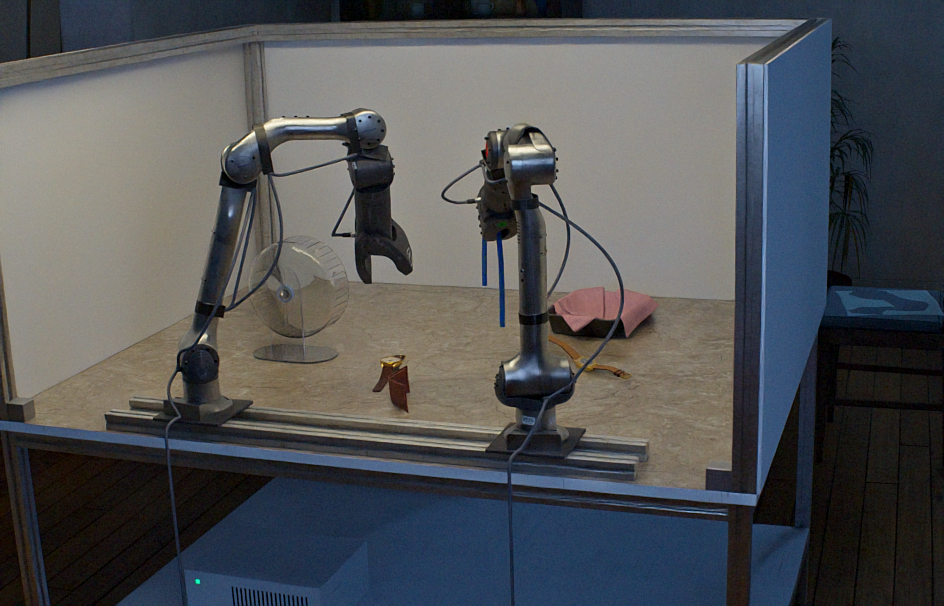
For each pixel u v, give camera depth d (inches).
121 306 116.53
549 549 125.53
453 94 130.27
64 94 107.02
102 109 112.19
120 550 148.87
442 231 134.07
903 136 229.91
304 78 134.75
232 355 114.62
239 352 115.42
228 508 159.85
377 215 97.65
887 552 142.03
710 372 106.06
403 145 133.16
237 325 123.73
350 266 138.18
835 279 223.50
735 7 232.88
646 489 84.76
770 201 79.61
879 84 228.97
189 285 127.19
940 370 174.30
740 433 81.94
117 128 114.47
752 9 232.13
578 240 129.88
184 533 153.11
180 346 95.57
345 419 94.72
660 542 126.07
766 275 79.37
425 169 133.05
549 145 84.08
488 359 111.32
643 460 88.37
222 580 111.63
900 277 235.92
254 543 117.43
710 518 84.30
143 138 118.39
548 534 128.75
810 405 124.77
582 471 86.36
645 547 125.16
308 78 134.62
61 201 107.52
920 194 231.44
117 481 168.87
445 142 131.71
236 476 169.60
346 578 113.75
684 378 104.86
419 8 239.07
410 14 242.24
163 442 95.54
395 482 90.86
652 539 126.78
